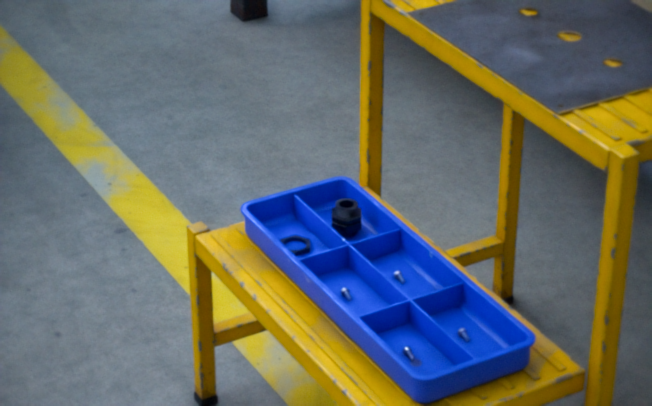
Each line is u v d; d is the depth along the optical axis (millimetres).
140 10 2894
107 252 2206
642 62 1599
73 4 2918
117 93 2614
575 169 2398
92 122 2528
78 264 2181
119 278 2151
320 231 1762
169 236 2240
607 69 1586
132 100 2593
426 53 2739
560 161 2419
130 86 2636
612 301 1518
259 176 2383
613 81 1563
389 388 1551
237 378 1962
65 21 2855
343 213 1758
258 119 2536
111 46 2766
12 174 2390
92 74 2674
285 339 1640
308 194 1809
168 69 2689
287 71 2681
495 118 2537
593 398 1579
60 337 2036
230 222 2272
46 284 2139
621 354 2001
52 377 1965
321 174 2387
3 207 2309
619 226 1476
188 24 2842
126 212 2295
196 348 1876
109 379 1961
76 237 2239
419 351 1592
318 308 1664
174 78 2660
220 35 2802
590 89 1548
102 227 2262
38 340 2031
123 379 1961
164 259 2190
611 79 1567
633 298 2107
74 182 2369
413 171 2394
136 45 2769
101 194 2338
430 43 1679
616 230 1477
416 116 2543
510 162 1982
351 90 2621
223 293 2119
